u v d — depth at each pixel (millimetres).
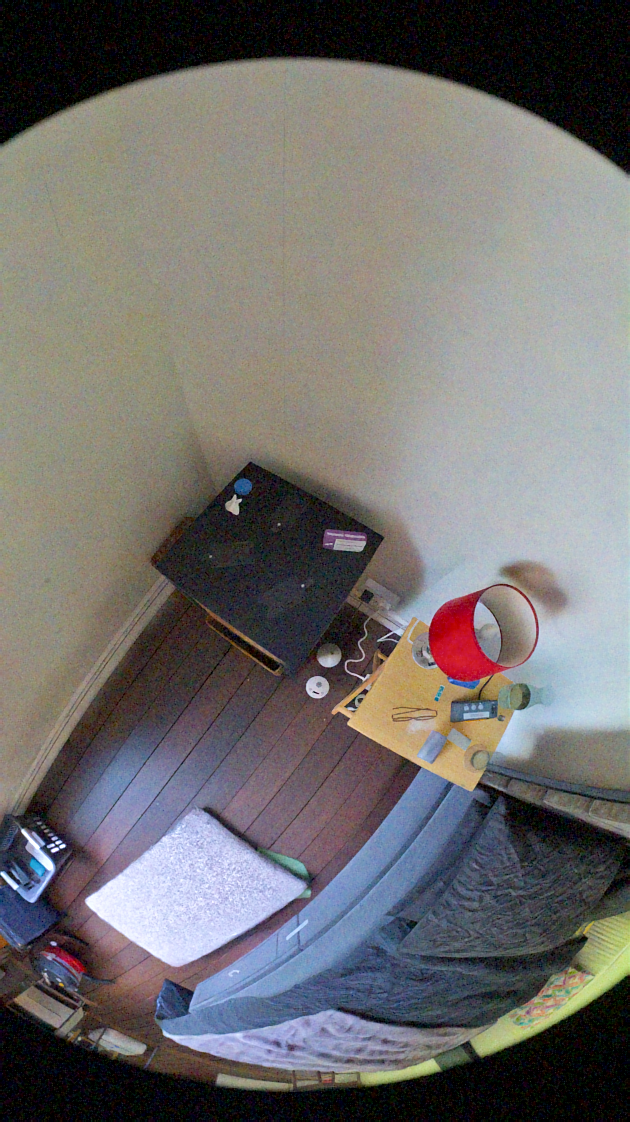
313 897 1006
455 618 575
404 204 191
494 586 541
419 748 782
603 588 491
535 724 922
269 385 658
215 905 937
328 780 1240
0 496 519
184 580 742
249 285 430
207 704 1351
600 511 387
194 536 782
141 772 1220
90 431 662
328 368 532
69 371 501
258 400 725
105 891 891
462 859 535
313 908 876
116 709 1319
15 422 459
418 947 337
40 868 885
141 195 255
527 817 555
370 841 1044
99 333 496
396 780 1235
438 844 705
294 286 398
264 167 186
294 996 367
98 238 301
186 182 226
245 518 800
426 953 326
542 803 514
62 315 388
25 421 481
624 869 304
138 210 295
